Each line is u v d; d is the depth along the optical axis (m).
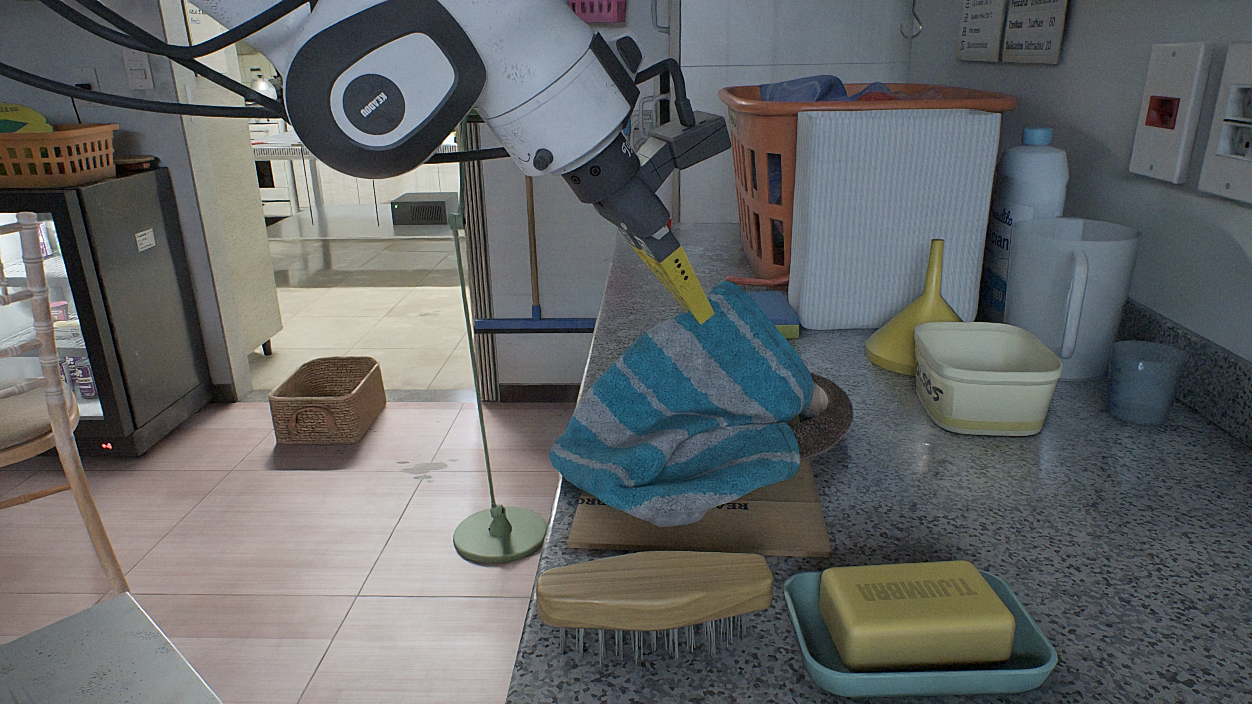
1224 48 0.685
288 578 1.977
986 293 0.952
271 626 1.812
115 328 2.422
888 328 0.835
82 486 1.750
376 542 2.116
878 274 0.903
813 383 0.670
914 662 0.407
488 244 2.757
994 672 0.392
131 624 0.756
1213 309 0.700
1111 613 0.461
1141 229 0.804
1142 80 0.802
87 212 2.306
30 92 2.639
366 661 1.702
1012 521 0.552
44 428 1.693
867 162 0.867
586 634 0.453
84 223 2.310
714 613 0.424
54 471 2.513
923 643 0.404
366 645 1.748
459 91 0.458
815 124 0.855
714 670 0.425
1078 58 0.924
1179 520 0.549
